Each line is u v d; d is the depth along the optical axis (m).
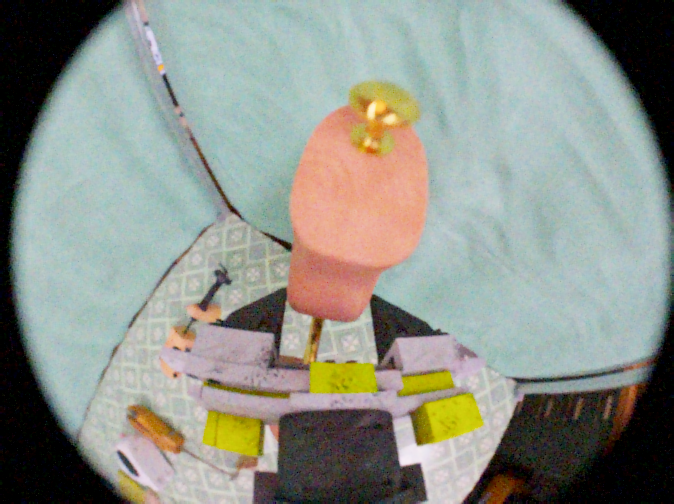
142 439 0.213
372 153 0.065
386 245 0.058
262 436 0.084
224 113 0.229
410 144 0.070
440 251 0.215
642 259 0.057
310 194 0.060
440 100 0.102
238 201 0.445
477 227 0.165
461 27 0.060
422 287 0.300
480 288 0.210
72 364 0.201
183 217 0.444
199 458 0.240
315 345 0.163
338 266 0.069
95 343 0.280
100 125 0.168
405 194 0.064
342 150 0.065
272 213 0.417
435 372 0.108
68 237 0.182
